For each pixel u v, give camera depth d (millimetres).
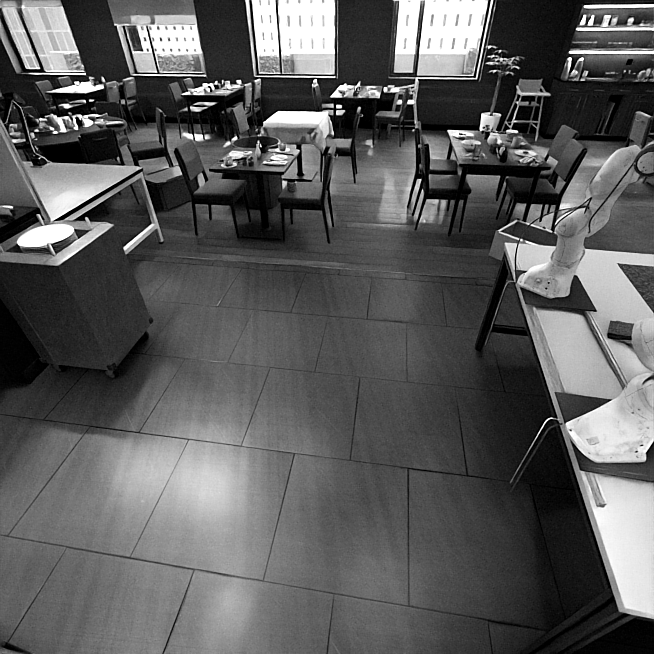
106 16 7161
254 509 1826
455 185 3858
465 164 3500
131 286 2453
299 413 2259
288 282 3351
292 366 2560
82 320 2108
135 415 2256
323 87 7365
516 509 1816
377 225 4226
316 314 2997
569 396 1290
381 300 3134
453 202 4714
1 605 1536
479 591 1561
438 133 7354
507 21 6367
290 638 1448
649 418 1037
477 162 3524
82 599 1551
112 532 1750
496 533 1734
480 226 4187
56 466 2006
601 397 1319
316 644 1434
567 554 1665
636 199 4747
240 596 1554
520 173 3538
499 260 3617
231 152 3794
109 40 7402
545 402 2309
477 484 1913
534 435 2130
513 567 1627
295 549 1689
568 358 1468
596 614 970
